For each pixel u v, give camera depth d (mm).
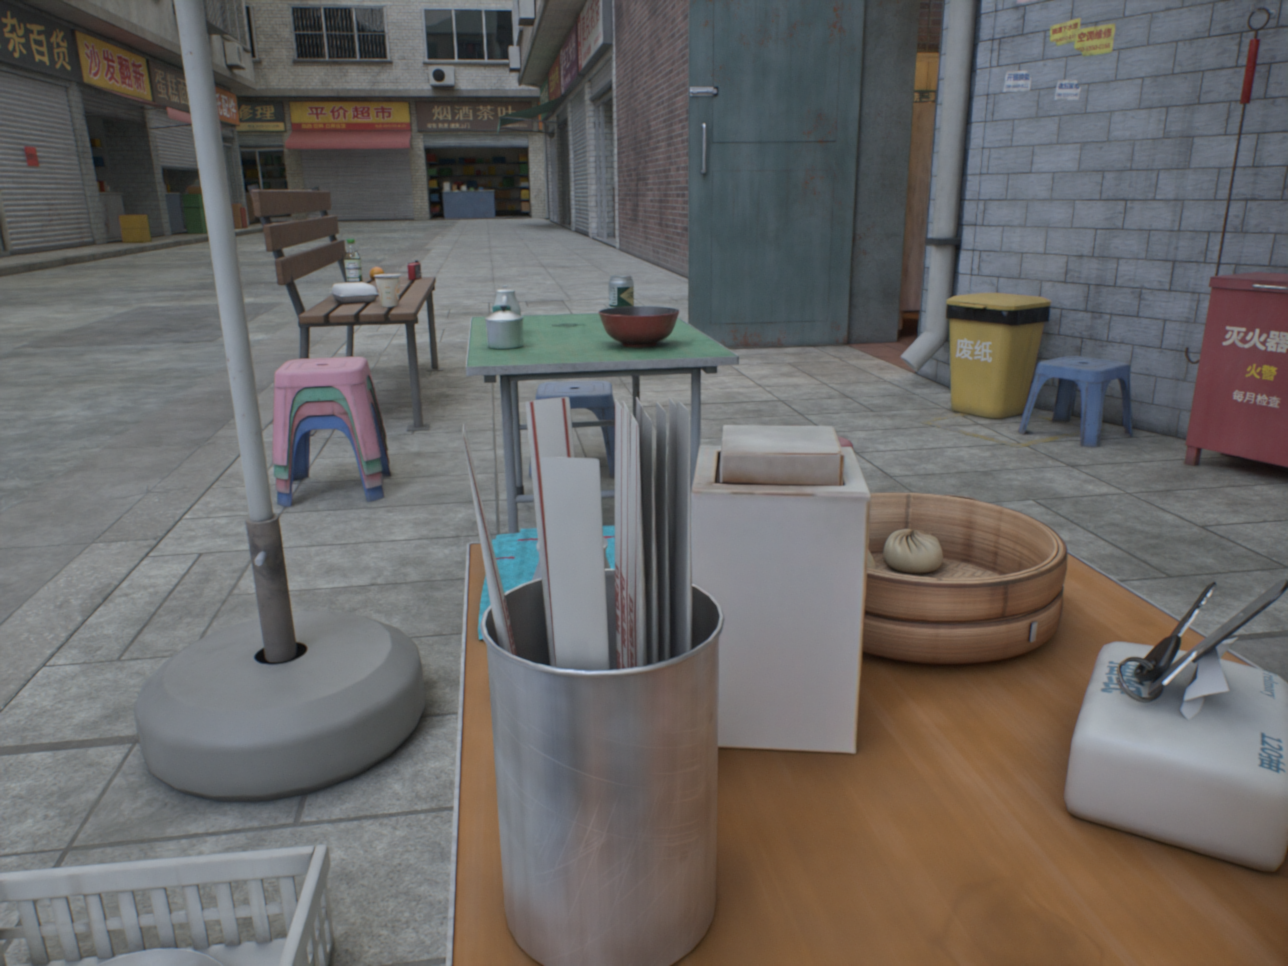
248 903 1160
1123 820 490
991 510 790
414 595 2046
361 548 2323
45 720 1573
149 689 1433
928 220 4211
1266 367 2684
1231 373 2768
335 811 1331
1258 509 2519
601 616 355
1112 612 753
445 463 3047
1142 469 2888
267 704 1357
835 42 4764
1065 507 2555
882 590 651
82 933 1116
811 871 471
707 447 616
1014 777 544
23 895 1023
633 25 11700
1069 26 3334
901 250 5185
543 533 434
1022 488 2721
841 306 5176
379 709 1408
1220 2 2907
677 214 9710
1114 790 489
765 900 452
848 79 4827
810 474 533
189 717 1345
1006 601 644
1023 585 647
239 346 1340
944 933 431
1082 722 503
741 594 544
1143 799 482
